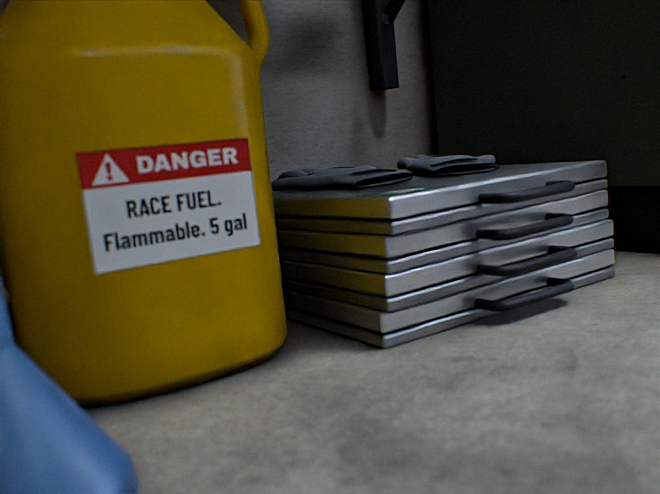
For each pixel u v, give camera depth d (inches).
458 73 47.94
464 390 20.94
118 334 22.12
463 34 46.94
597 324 26.29
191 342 23.26
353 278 26.77
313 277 29.23
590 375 21.13
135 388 22.51
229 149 23.31
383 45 46.69
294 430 19.24
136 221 21.80
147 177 21.87
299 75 44.78
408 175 31.64
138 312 22.26
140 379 22.53
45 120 20.78
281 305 26.44
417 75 50.98
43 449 14.73
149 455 18.55
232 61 23.51
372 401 20.80
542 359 23.00
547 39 41.61
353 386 22.25
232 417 20.65
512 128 44.96
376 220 25.66
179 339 23.02
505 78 44.70
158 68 21.80
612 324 26.10
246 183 23.76
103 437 16.44
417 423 18.87
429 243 26.20
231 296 23.99
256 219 24.08
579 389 20.11
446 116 49.61
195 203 22.81
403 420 19.17
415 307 26.42
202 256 23.20
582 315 27.71
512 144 45.20
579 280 32.12
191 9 23.49
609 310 28.04
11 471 14.23
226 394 22.70
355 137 47.91
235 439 19.03
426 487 15.39
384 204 24.69
